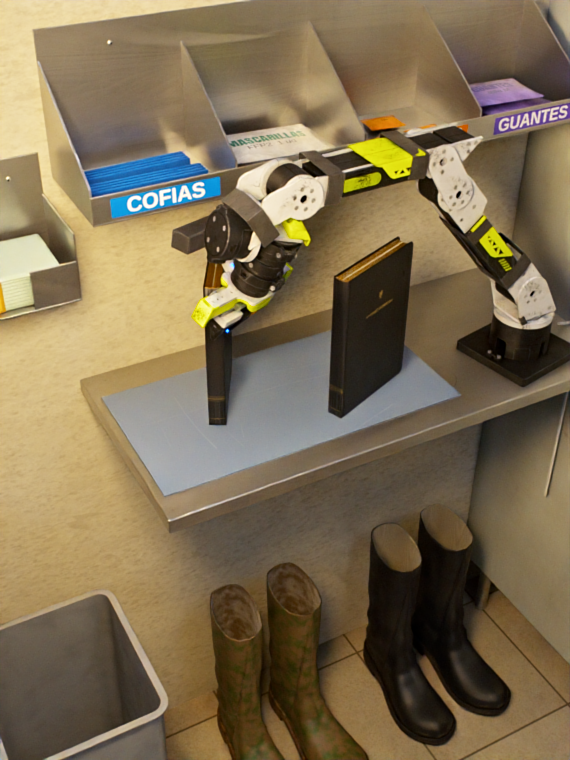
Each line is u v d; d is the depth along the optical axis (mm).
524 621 2327
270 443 1433
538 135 1728
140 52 1330
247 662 1862
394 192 1675
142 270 1513
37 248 1340
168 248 1515
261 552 1997
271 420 1477
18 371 1500
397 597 2013
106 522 1749
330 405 1482
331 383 1458
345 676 2195
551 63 1579
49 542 1709
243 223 1213
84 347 1535
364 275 1372
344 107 1403
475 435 2140
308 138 1421
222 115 1438
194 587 1954
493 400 1527
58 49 1275
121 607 1882
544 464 1969
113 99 1346
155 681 1603
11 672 1749
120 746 1557
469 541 2069
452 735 2077
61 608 1729
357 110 1548
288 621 1897
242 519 1918
